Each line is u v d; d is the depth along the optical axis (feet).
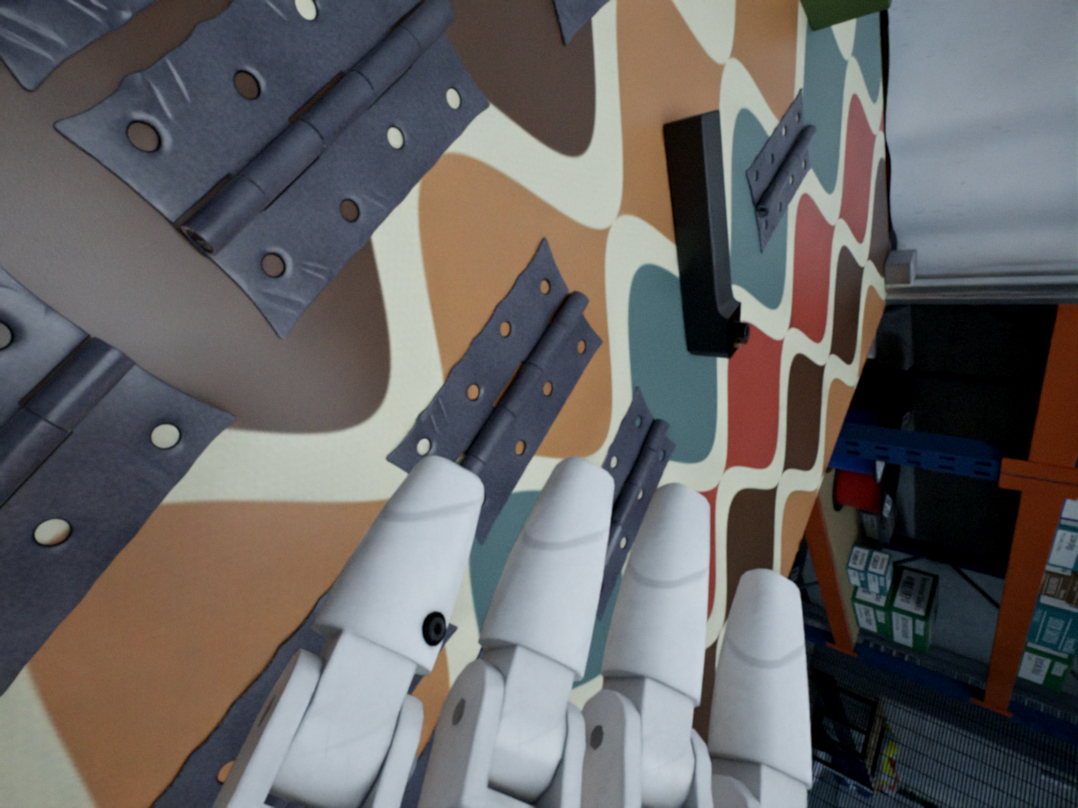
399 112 0.519
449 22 0.523
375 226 0.516
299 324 0.480
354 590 0.191
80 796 0.410
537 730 0.203
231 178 0.427
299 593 0.514
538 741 0.202
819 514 4.484
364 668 0.182
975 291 1.974
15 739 0.378
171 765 0.453
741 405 1.247
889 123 1.815
